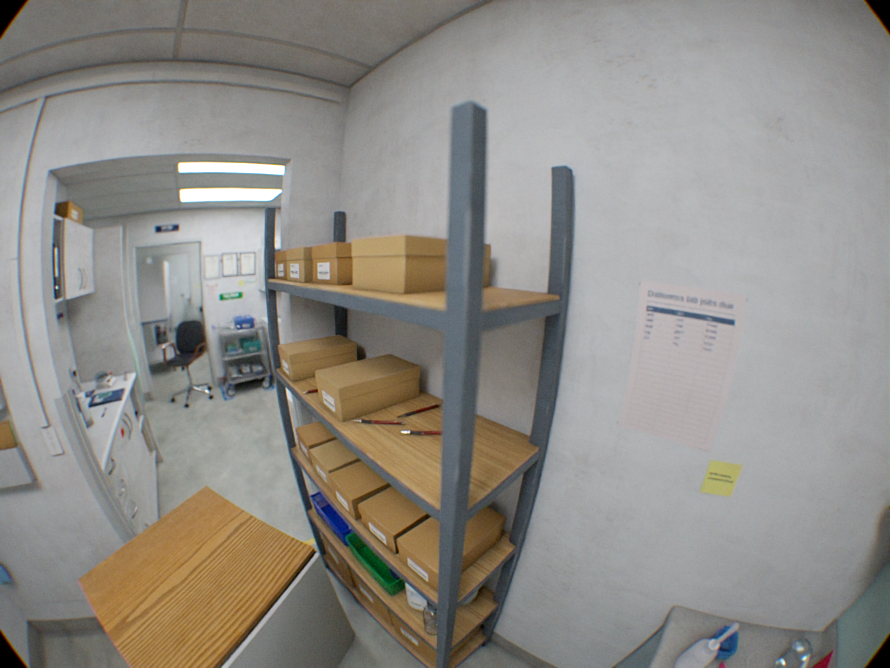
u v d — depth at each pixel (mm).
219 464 2065
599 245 539
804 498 246
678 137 377
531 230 637
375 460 595
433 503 480
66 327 1083
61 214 715
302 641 604
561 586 688
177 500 1514
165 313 3629
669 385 476
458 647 842
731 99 273
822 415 241
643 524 519
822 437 236
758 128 256
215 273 3330
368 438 670
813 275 247
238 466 2104
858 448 159
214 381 3646
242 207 3404
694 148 362
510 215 666
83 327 1243
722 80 268
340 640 826
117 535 565
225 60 627
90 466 530
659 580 476
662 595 463
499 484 540
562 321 588
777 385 319
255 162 951
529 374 699
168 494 1531
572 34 438
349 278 677
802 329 276
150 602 349
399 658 863
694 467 441
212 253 3247
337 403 730
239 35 521
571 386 627
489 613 785
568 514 661
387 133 920
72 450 467
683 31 272
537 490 721
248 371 3614
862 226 139
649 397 507
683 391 456
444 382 404
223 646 348
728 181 334
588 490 618
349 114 1078
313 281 755
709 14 208
